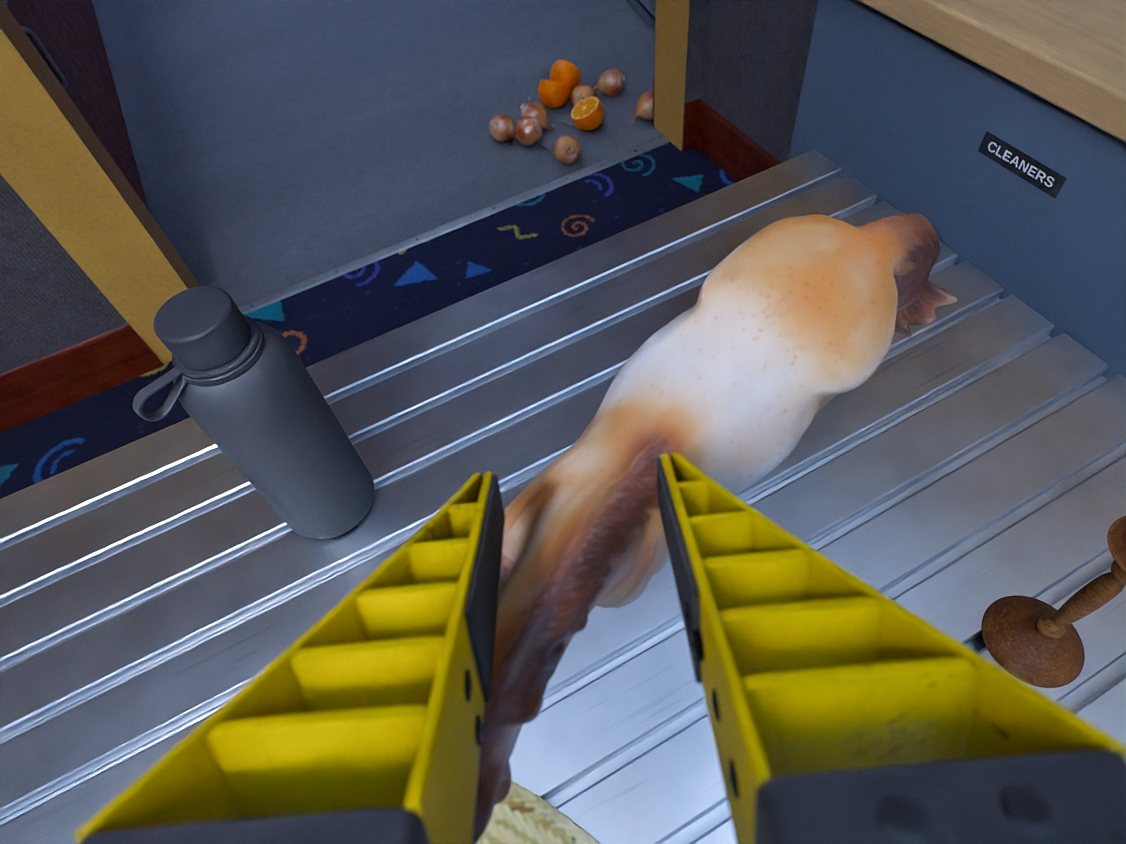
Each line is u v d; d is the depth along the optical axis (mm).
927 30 669
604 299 663
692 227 712
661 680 458
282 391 418
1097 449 528
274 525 550
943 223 769
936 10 652
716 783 421
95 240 1440
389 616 118
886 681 89
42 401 1627
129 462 599
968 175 715
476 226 1921
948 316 616
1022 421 559
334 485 496
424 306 1756
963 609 468
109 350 1617
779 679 89
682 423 172
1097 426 540
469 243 1882
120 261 1494
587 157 2061
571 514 156
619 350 625
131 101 2482
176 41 2725
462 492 147
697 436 172
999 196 694
